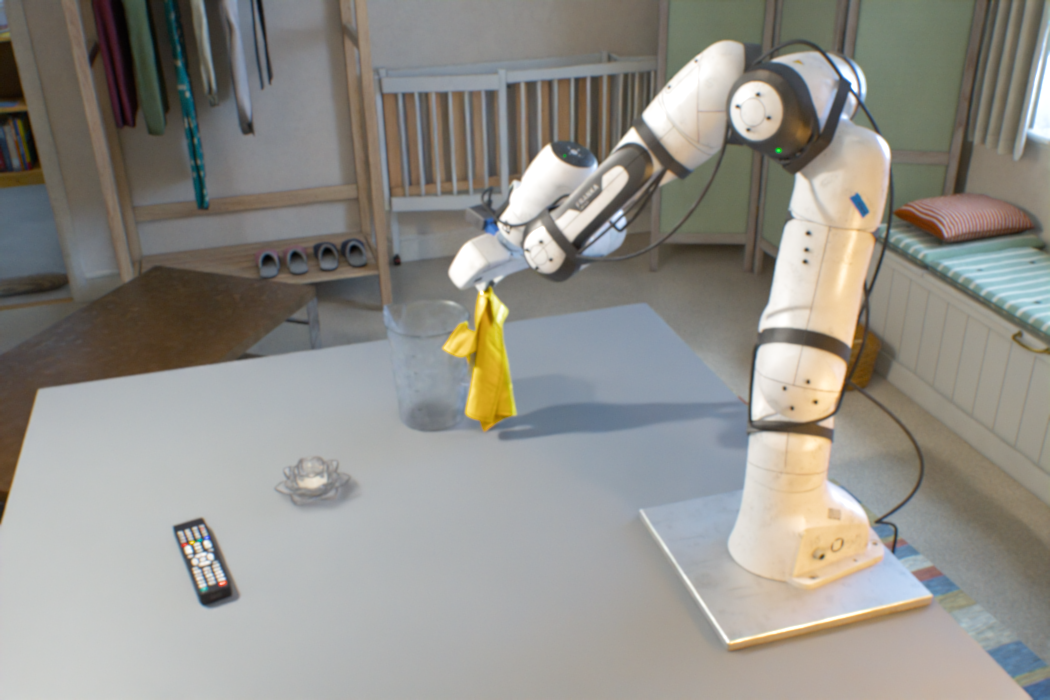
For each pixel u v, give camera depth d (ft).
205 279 10.783
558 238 4.707
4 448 7.869
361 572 4.971
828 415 4.494
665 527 5.157
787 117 3.853
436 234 14.949
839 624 4.574
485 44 14.002
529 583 4.875
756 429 4.603
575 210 4.641
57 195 13.222
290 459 5.880
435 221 14.905
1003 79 10.906
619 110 14.088
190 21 12.835
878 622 4.593
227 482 5.684
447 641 4.538
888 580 4.765
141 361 9.128
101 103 12.770
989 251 10.790
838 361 4.158
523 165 14.031
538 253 4.783
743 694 4.228
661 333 7.245
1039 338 9.214
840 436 10.507
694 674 4.333
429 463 5.815
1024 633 7.920
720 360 12.045
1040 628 7.965
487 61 14.111
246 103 11.871
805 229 4.103
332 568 5.003
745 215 14.037
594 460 5.810
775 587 4.737
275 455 5.921
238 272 13.208
